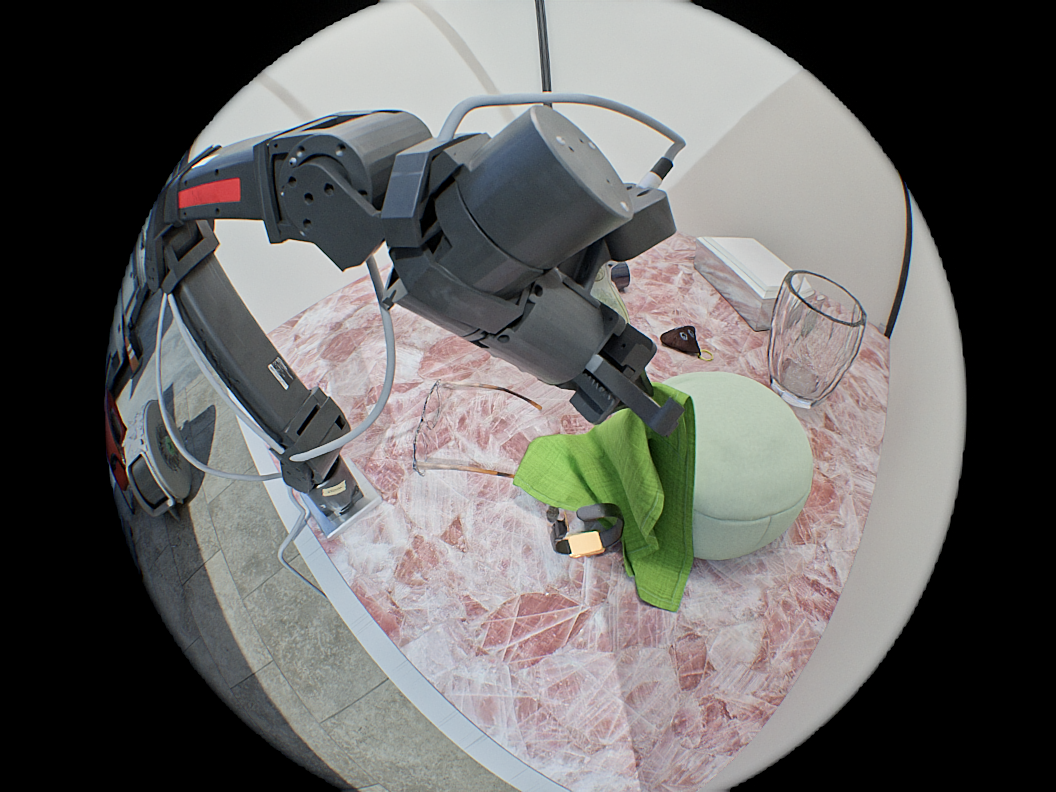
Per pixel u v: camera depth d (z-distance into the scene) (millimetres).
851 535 366
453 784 722
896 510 277
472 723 281
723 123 677
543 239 146
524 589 379
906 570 174
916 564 156
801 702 201
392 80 623
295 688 910
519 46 762
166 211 163
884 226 512
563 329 211
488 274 160
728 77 570
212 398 1986
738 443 333
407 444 516
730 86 587
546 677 313
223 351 271
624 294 738
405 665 323
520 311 183
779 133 590
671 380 440
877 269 594
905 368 437
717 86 611
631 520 405
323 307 791
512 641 340
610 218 139
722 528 330
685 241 915
